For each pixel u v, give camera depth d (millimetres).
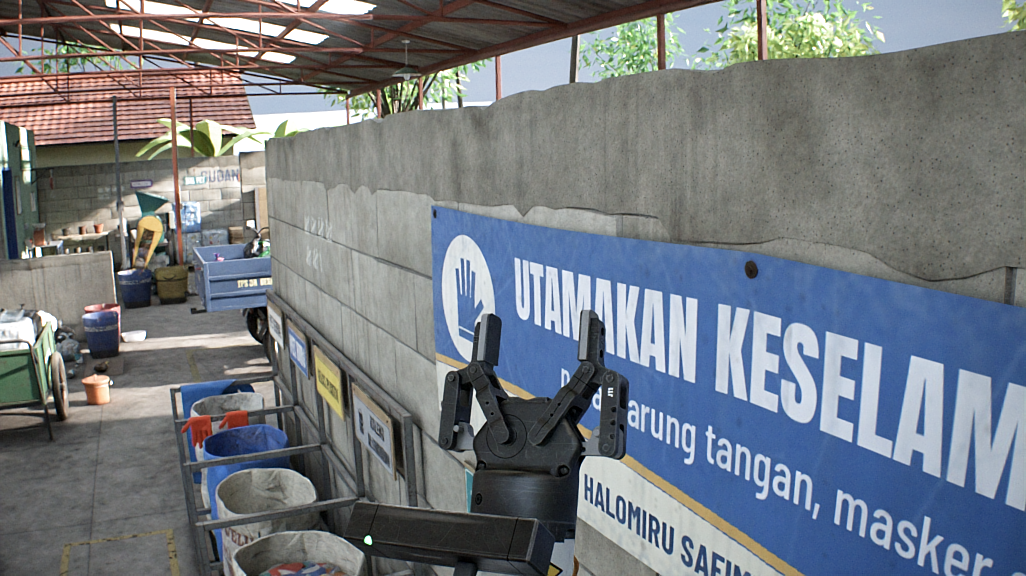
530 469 536
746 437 933
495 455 553
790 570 874
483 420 1655
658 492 1105
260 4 8394
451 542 426
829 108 780
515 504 508
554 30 8265
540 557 416
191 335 8469
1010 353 604
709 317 979
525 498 509
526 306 1435
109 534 3793
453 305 1748
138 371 6987
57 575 3329
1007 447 609
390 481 2403
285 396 3787
